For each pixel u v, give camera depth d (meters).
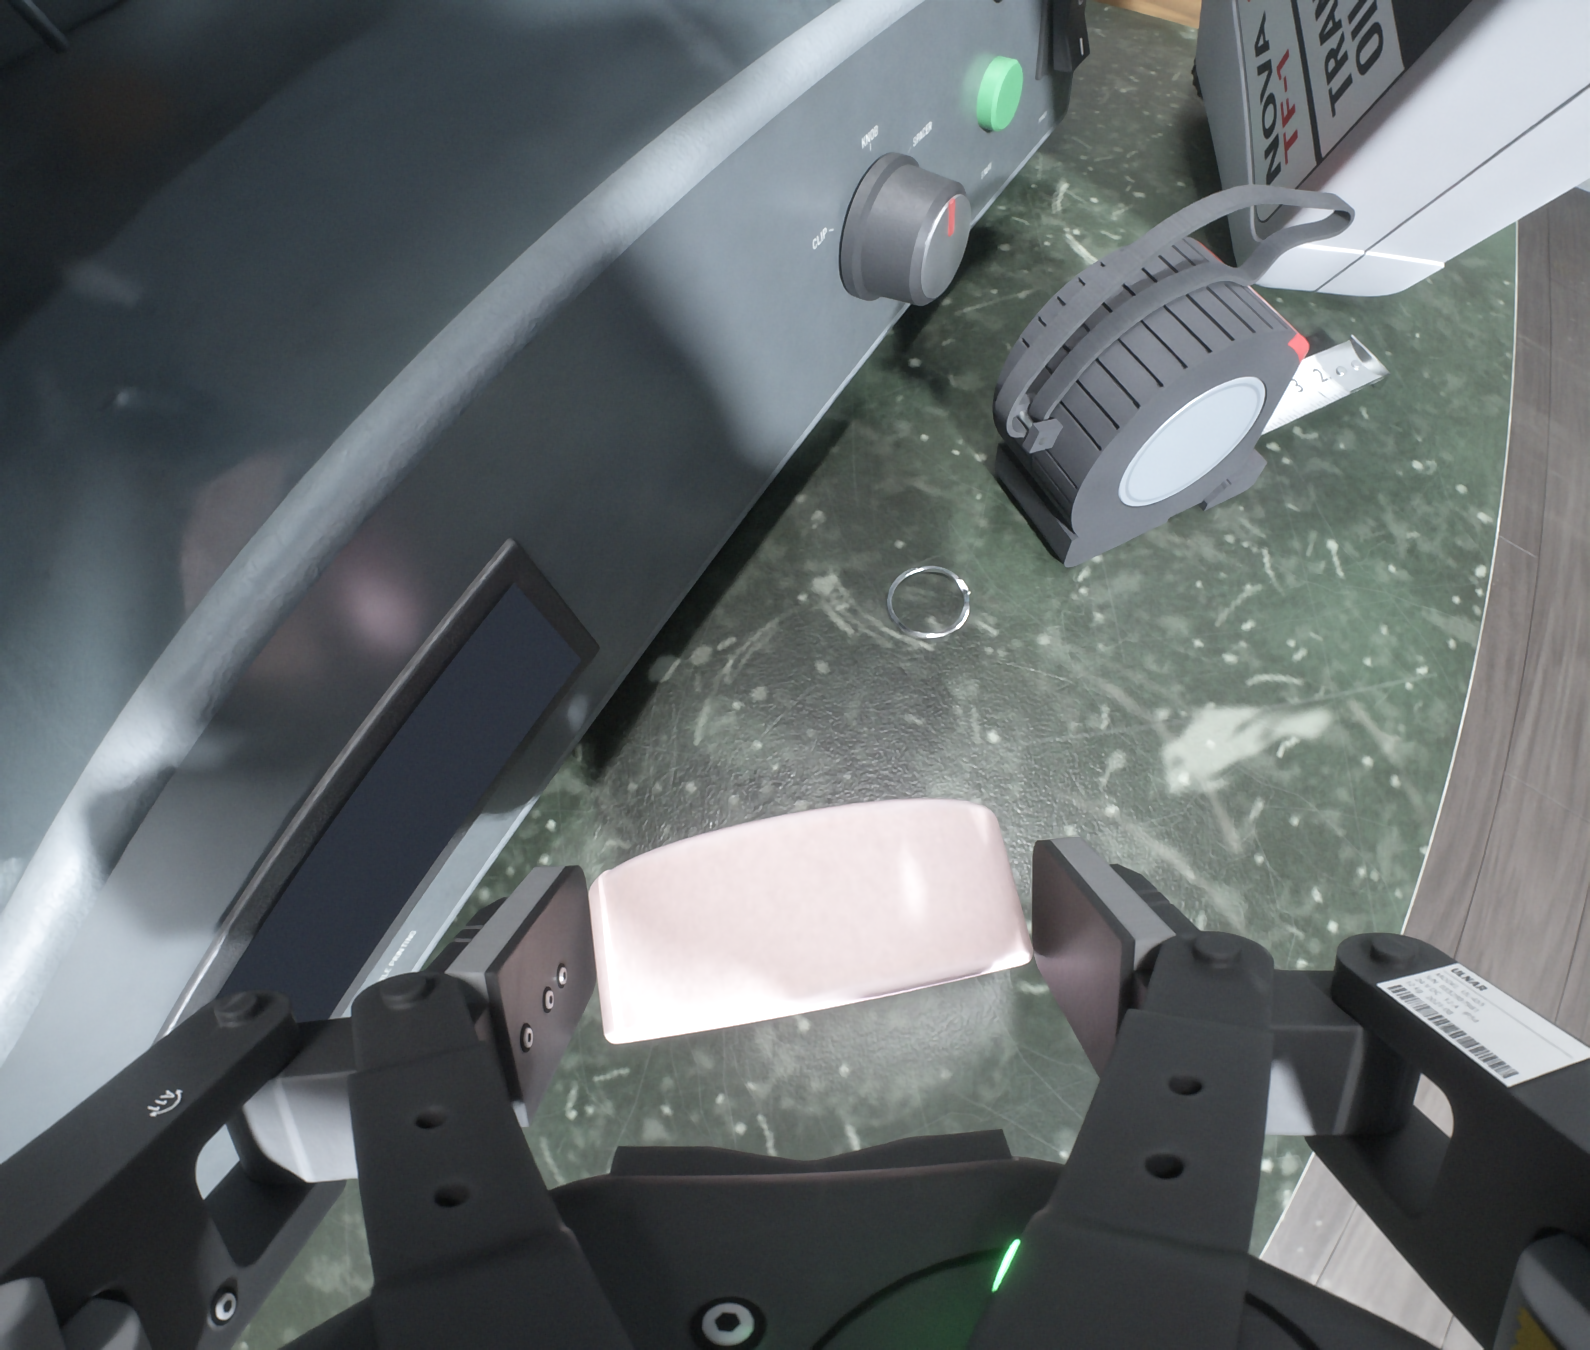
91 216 0.139
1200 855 0.158
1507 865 0.825
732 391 0.152
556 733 0.155
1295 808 0.159
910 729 0.176
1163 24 0.305
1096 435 0.146
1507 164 0.117
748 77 0.115
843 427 0.213
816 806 0.171
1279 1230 0.700
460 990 0.079
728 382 0.149
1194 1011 0.067
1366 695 0.167
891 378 0.219
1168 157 0.256
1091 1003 0.094
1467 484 0.188
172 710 0.078
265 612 0.085
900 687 0.180
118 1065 0.083
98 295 0.119
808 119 0.128
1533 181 0.120
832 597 0.192
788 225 0.140
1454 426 0.196
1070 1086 0.142
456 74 0.131
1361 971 0.069
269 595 0.084
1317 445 0.197
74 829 0.072
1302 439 0.198
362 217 0.111
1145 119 0.267
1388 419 0.199
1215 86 0.209
